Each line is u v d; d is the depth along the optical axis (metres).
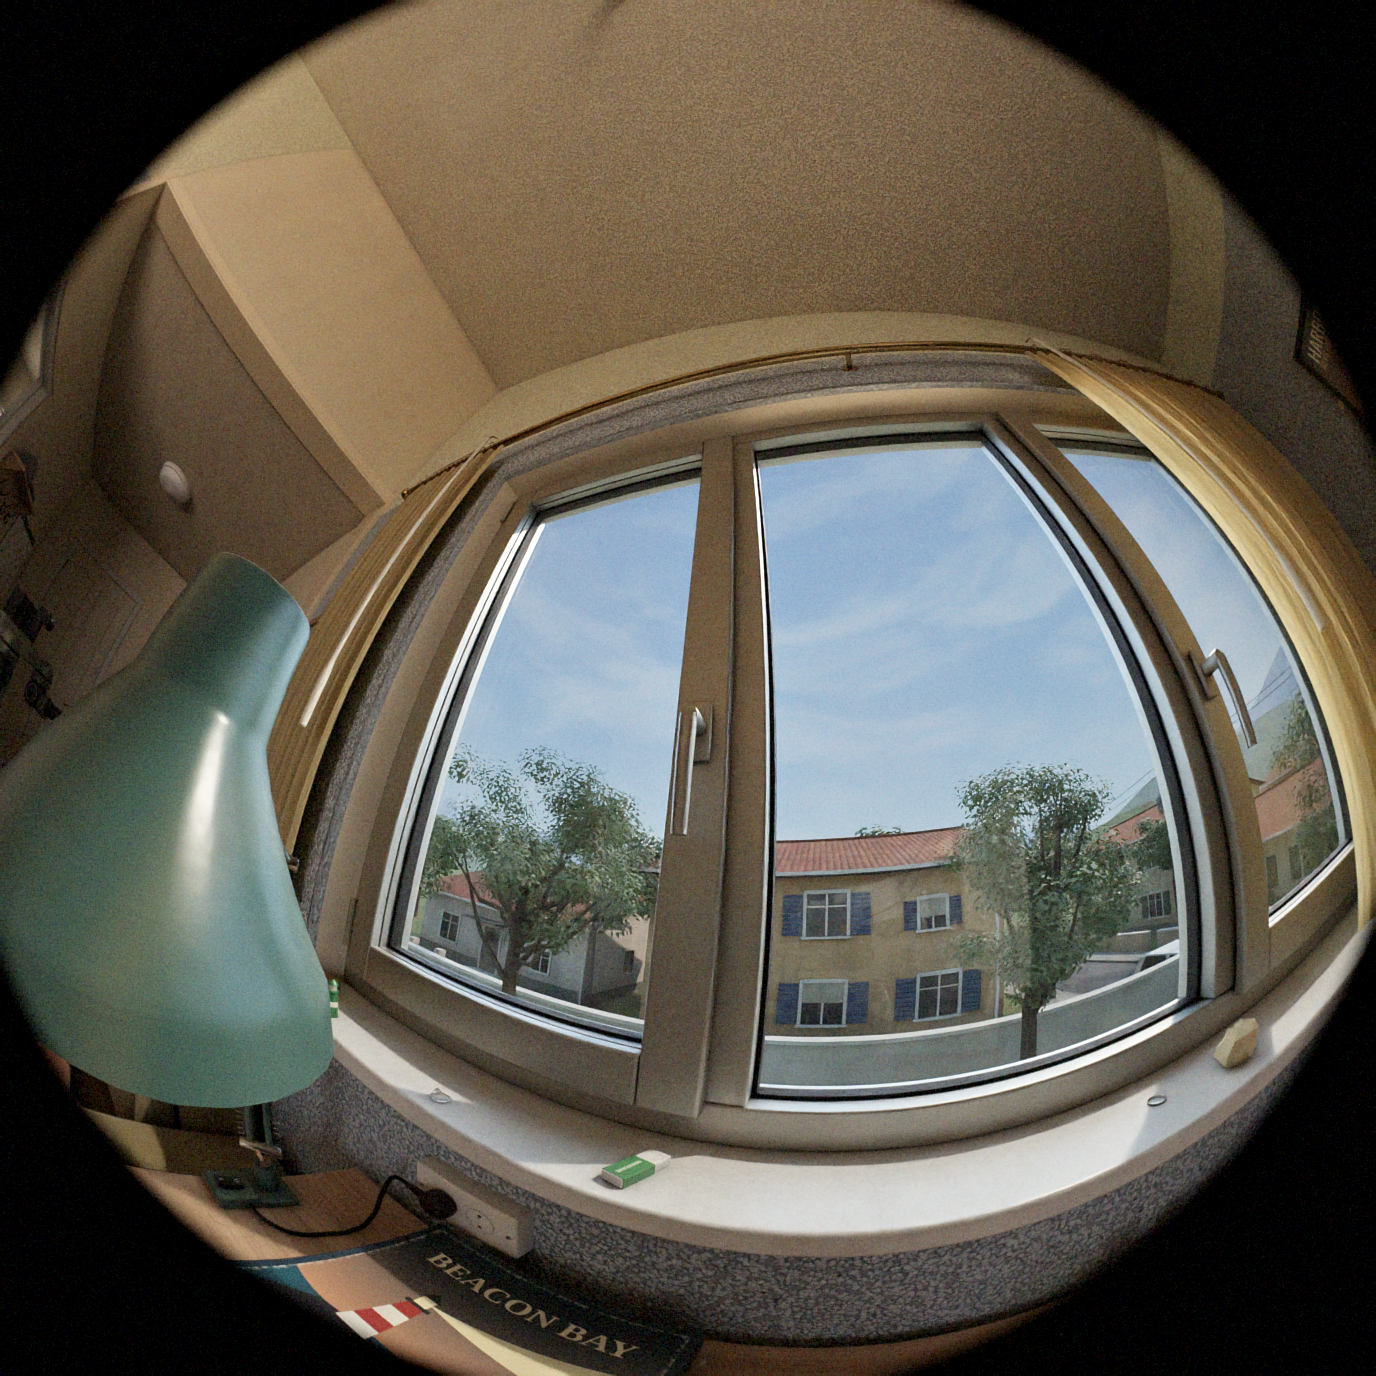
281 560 1.624
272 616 0.088
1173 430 0.298
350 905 0.452
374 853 0.502
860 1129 0.197
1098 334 0.619
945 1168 0.120
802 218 0.830
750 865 0.378
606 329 1.521
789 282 1.091
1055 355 0.516
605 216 0.987
